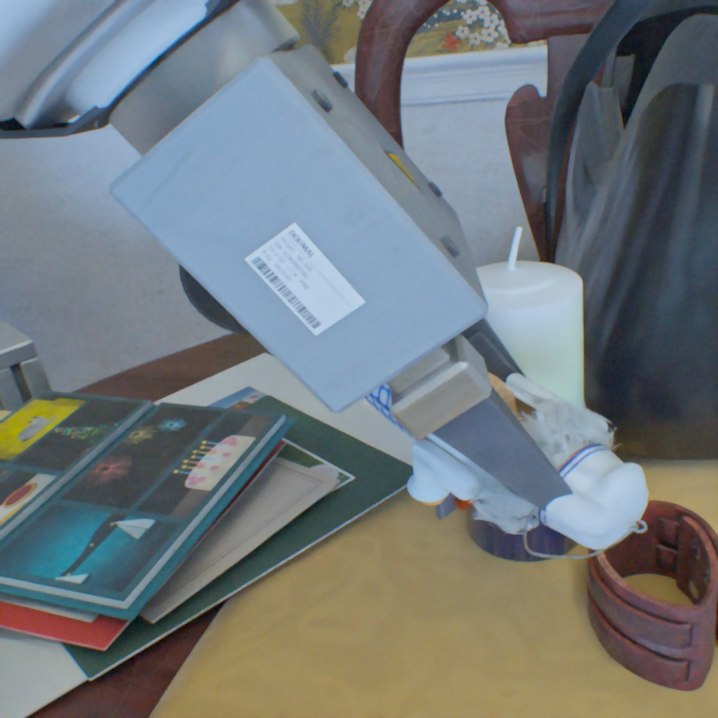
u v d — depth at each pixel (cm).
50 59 16.7
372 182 17.8
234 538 41.3
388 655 35.0
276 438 46.2
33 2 13.5
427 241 18.4
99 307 170.6
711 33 38.2
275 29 20.3
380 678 33.9
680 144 39.4
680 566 35.7
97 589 35.6
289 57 19.6
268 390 58.0
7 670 36.5
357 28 127.9
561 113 57.5
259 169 17.8
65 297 171.9
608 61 58.5
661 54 41.4
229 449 44.8
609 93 51.1
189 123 17.4
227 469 43.0
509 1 68.9
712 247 39.5
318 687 33.8
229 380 60.4
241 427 46.8
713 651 32.7
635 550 36.8
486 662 34.1
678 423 42.1
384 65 72.1
